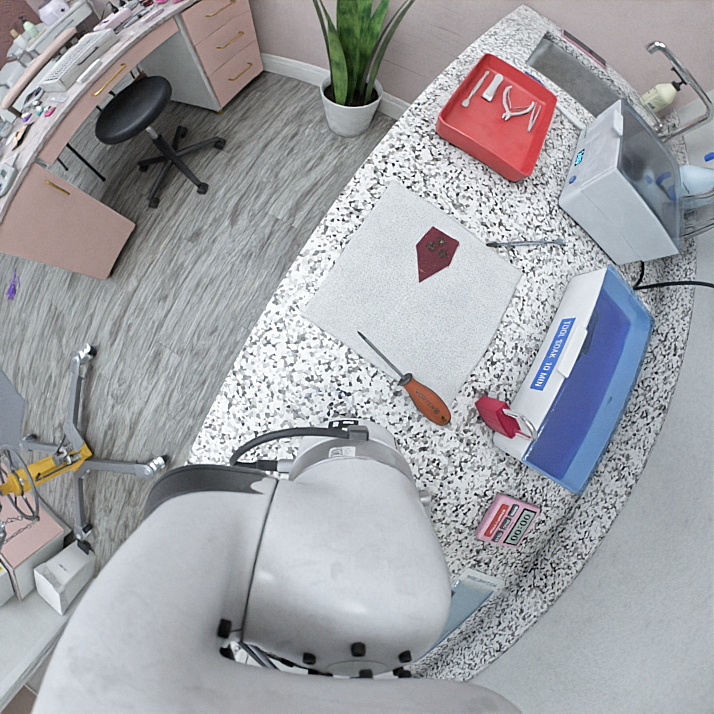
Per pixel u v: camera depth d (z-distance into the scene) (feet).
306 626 0.240
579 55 1.046
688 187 0.750
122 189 3.591
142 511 4.005
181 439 3.970
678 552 0.550
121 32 1.099
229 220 3.787
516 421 0.965
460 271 1.078
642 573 0.661
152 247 3.730
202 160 3.668
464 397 1.121
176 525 0.231
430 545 0.331
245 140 3.688
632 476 0.960
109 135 1.985
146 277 3.760
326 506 0.349
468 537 1.174
